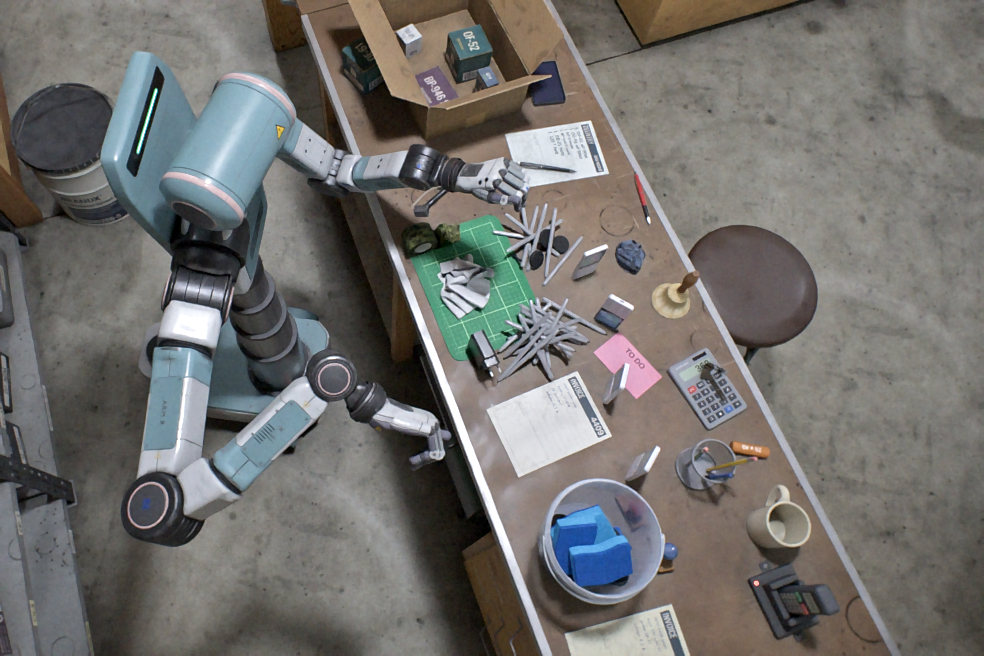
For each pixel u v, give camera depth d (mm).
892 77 3103
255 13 3202
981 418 2584
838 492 2490
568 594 1497
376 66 1859
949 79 3101
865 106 3050
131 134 1164
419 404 2589
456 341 1686
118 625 2329
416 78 1896
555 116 1910
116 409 2576
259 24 3181
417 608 2352
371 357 2649
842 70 3114
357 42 1869
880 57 3140
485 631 2329
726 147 2975
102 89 3055
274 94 1217
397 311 2170
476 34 1876
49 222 2834
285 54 3125
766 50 3149
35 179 2901
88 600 2354
